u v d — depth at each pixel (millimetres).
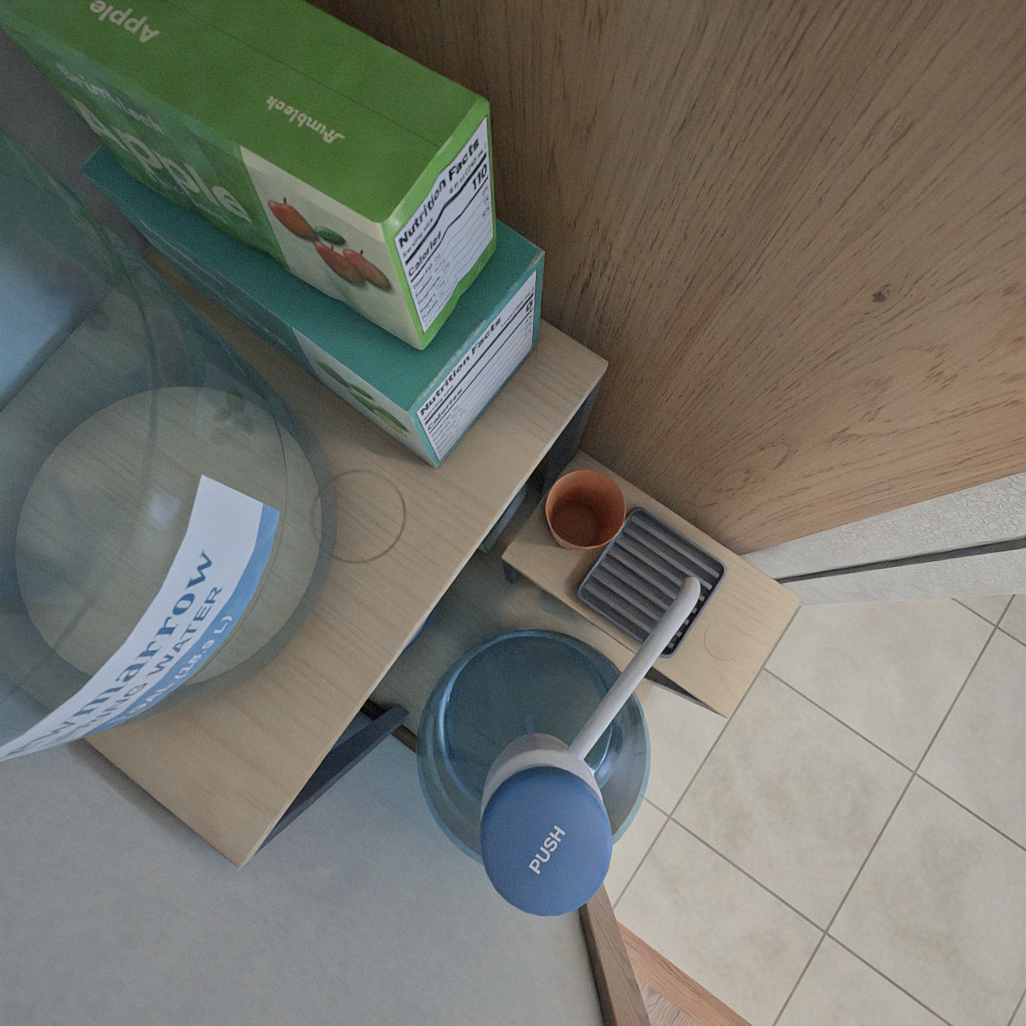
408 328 320
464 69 350
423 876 606
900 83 221
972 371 310
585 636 1015
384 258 257
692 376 483
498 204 445
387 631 440
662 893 987
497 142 387
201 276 408
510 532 1049
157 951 331
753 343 400
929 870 990
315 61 257
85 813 387
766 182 290
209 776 422
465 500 458
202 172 291
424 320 320
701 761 1024
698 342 438
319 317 351
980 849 995
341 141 249
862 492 474
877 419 389
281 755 425
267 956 379
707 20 244
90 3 263
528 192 411
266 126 251
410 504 457
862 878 989
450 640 1016
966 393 325
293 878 467
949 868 990
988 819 1004
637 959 965
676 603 458
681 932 976
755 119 267
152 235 401
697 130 290
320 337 349
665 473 702
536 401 472
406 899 546
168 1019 300
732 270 355
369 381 344
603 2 264
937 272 276
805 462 489
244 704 431
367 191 245
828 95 240
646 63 276
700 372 471
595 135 331
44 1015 265
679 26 253
